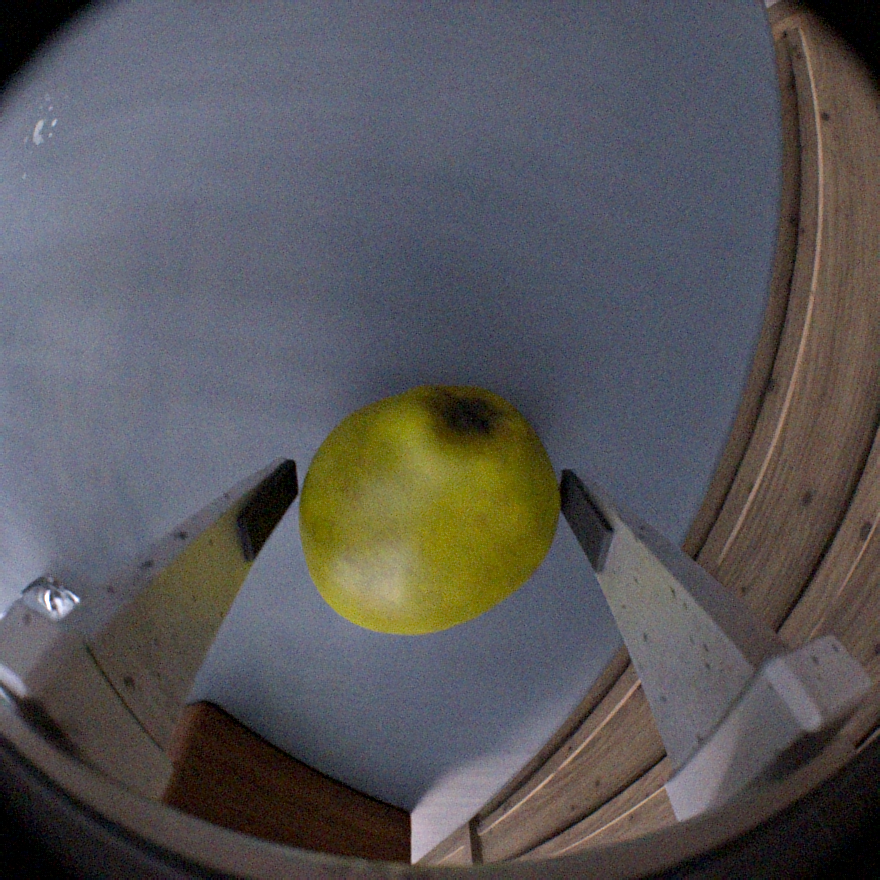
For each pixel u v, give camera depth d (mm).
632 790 224
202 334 116
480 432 79
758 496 224
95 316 109
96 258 101
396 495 72
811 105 123
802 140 150
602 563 74
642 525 67
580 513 86
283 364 121
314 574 83
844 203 132
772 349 225
